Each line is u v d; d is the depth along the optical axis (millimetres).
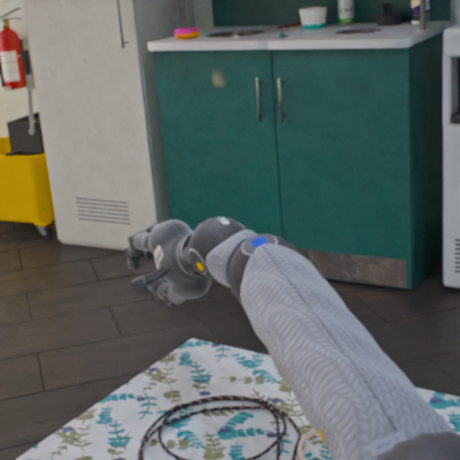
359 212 3397
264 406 1127
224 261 1020
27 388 2891
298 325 826
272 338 858
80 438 1102
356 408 706
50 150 4117
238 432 1087
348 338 787
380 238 3390
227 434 1085
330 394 738
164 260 1170
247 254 982
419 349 2942
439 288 3416
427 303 3291
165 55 3591
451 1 3499
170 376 1241
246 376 1223
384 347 2975
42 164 4237
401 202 3301
